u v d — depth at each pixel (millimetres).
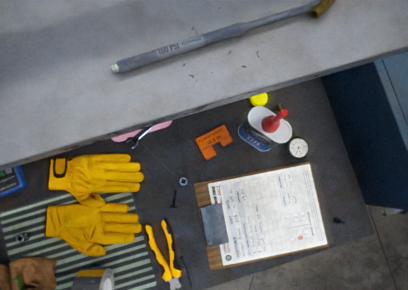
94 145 772
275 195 755
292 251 740
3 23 366
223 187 757
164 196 758
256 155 771
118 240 725
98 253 721
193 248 744
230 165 768
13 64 360
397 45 365
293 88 791
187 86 358
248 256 738
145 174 764
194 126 779
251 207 751
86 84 358
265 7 370
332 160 770
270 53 363
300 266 1569
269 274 1564
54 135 350
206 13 368
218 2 370
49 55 362
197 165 767
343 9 370
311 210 751
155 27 366
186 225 750
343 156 771
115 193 756
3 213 749
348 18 369
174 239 746
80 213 726
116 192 756
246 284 1558
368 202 850
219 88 358
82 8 369
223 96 356
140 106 355
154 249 721
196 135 776
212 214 740
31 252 738
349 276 1564
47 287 726
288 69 361
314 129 779
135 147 769
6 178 731
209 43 355
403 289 1557
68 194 755
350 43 365
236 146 773
